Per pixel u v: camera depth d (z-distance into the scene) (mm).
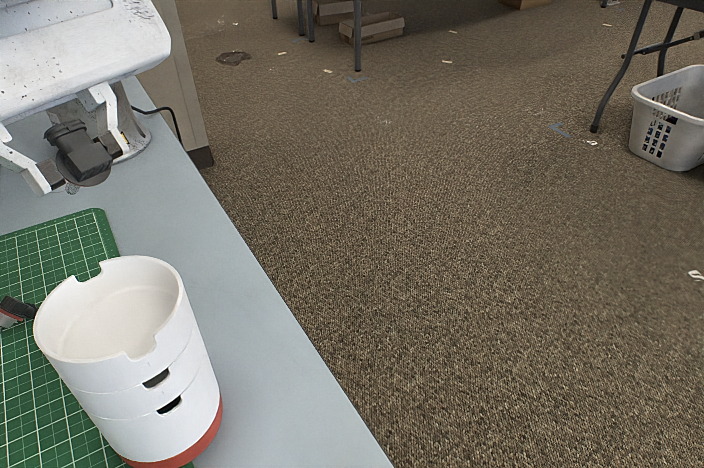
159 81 1868
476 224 1838
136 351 354
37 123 940
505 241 1762
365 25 3232
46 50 294
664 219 1839
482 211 1897
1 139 281
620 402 1276
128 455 395
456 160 2179
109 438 383
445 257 1705
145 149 858
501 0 3935
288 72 2967
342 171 2129
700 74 2271
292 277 1645
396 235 1799
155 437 378
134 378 330
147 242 668
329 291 1593
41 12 296
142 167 813
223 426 464
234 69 3019
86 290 380
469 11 3810
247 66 3051
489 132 2364
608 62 2990
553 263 1672
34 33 291
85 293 381
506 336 1443
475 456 1176
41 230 688
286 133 2395
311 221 1870
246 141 2343
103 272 383
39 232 685
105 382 324
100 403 340
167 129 912
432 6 3928
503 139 2311
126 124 826
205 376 400
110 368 316
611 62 2989
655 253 1700
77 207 732
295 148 2285
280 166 2169
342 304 1550
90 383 324
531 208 1906
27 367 515
